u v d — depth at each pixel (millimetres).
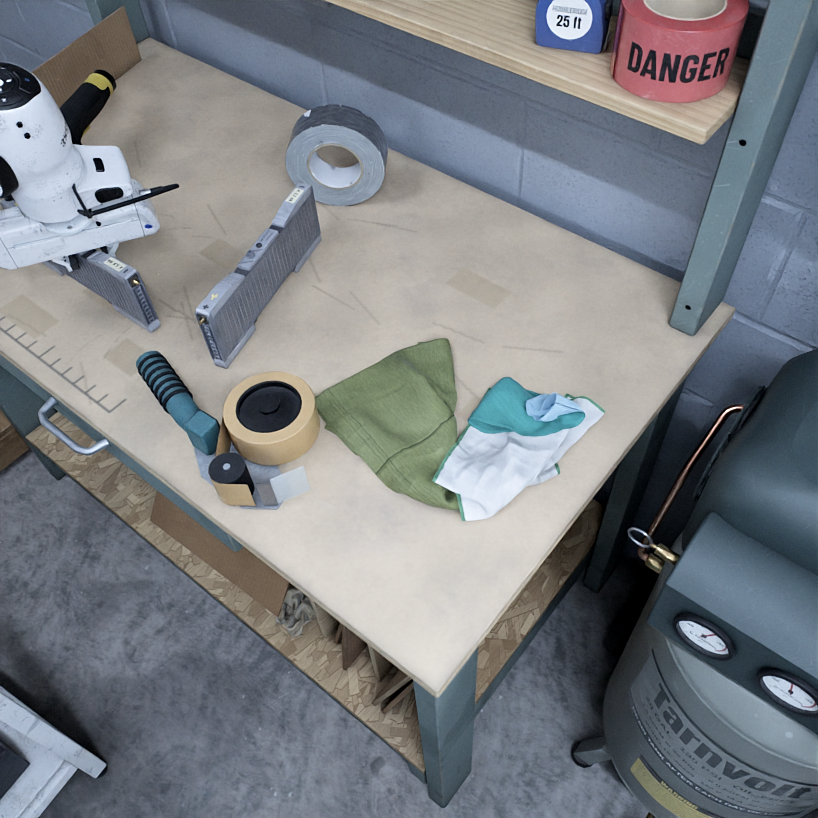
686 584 806
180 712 1633
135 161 1343
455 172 1334
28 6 1896
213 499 942
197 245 1212
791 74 778
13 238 975
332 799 1526
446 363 1044
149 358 1019
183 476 963
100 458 1776
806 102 893
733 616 786
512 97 1155
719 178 883
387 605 857
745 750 948
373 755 1571
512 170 1248
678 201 1089
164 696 1653
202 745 1593
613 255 1170
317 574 881
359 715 1425
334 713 1622
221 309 1003
